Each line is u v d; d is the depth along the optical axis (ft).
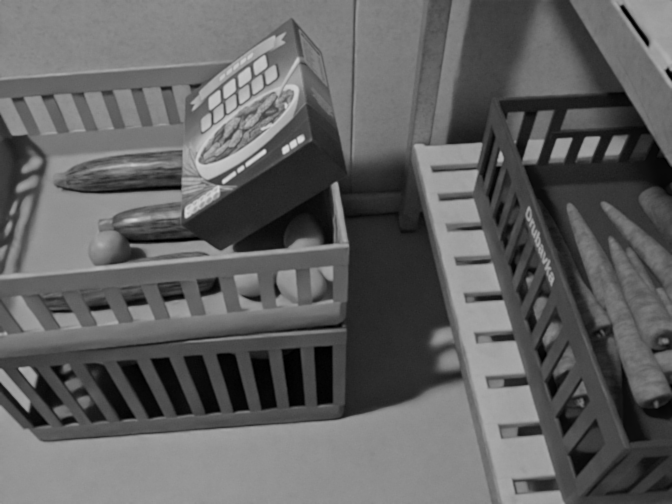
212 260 1.783
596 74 2.855
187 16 2.480
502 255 2.243
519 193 2.029
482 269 2.376
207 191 2.026
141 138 2.628
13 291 1.788
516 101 2.250
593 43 2.725
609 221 2.502
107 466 2.563
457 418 2.681
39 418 2.646
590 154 2.778
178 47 2.584
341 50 2.654
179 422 2.574
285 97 2.017
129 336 2.036
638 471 1.870
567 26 2.649
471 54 2.720
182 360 2.189
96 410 2.702
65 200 2.499
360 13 2.528
